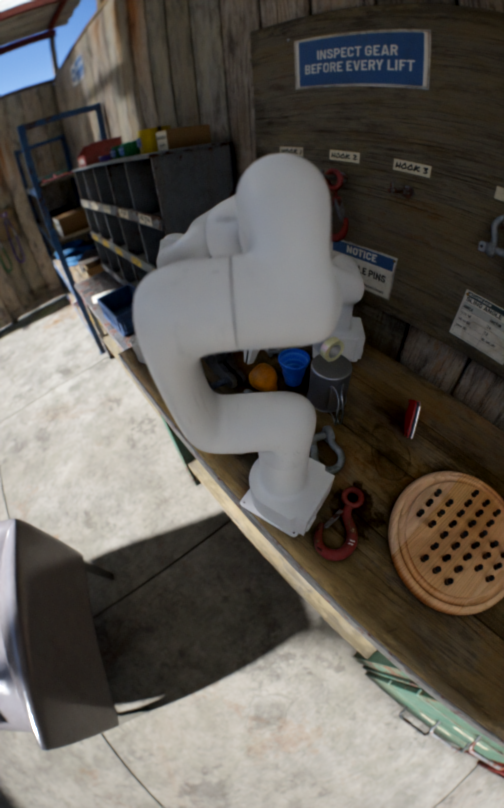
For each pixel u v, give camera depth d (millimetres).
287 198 192
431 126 405
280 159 192
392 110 436
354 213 673
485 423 679
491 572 427
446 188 469
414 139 449
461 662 347
